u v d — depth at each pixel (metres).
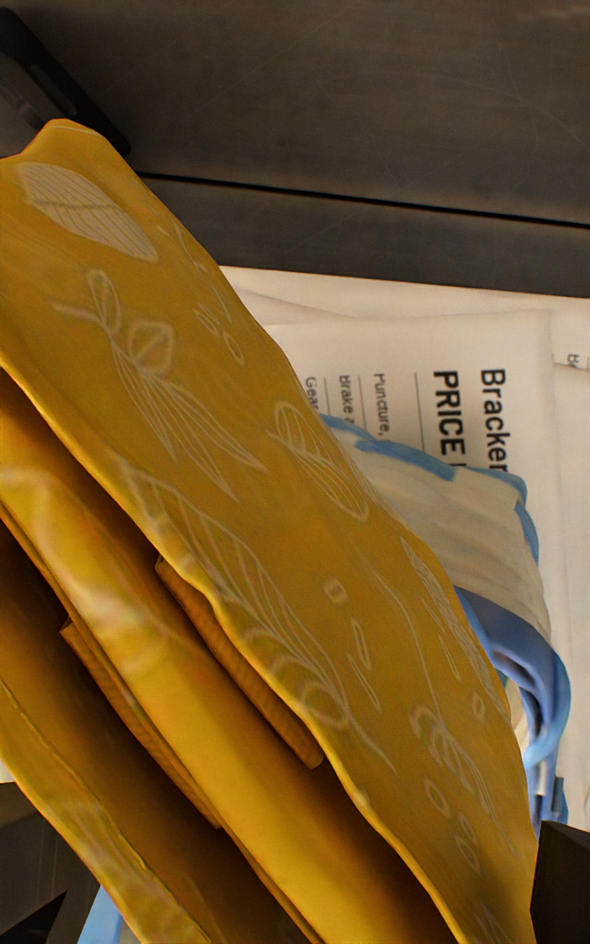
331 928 0.154
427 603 0.227
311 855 0.154
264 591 0.165
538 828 0.388
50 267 0.174
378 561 0.220
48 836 0.152
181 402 0.185
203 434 0.184
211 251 0.475
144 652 0.152
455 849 0.172
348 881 0.157
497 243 0.457
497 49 0.435
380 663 0.188
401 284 0.467
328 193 0.461
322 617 0.177
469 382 0.475
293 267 0.472
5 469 0.150
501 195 0.451
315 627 0.172
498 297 0.463
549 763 0.378
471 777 0.195
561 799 0.391
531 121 0.441
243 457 0.192
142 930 0.148
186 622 0.161
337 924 0.154
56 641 0.169
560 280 0.458
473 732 0.209
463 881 0.167
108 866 0.148
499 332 0.467
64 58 0.459
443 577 0.268
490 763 0.209
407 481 0.439
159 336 0.191
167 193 0.470
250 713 0.162
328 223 0.464
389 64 0.442
